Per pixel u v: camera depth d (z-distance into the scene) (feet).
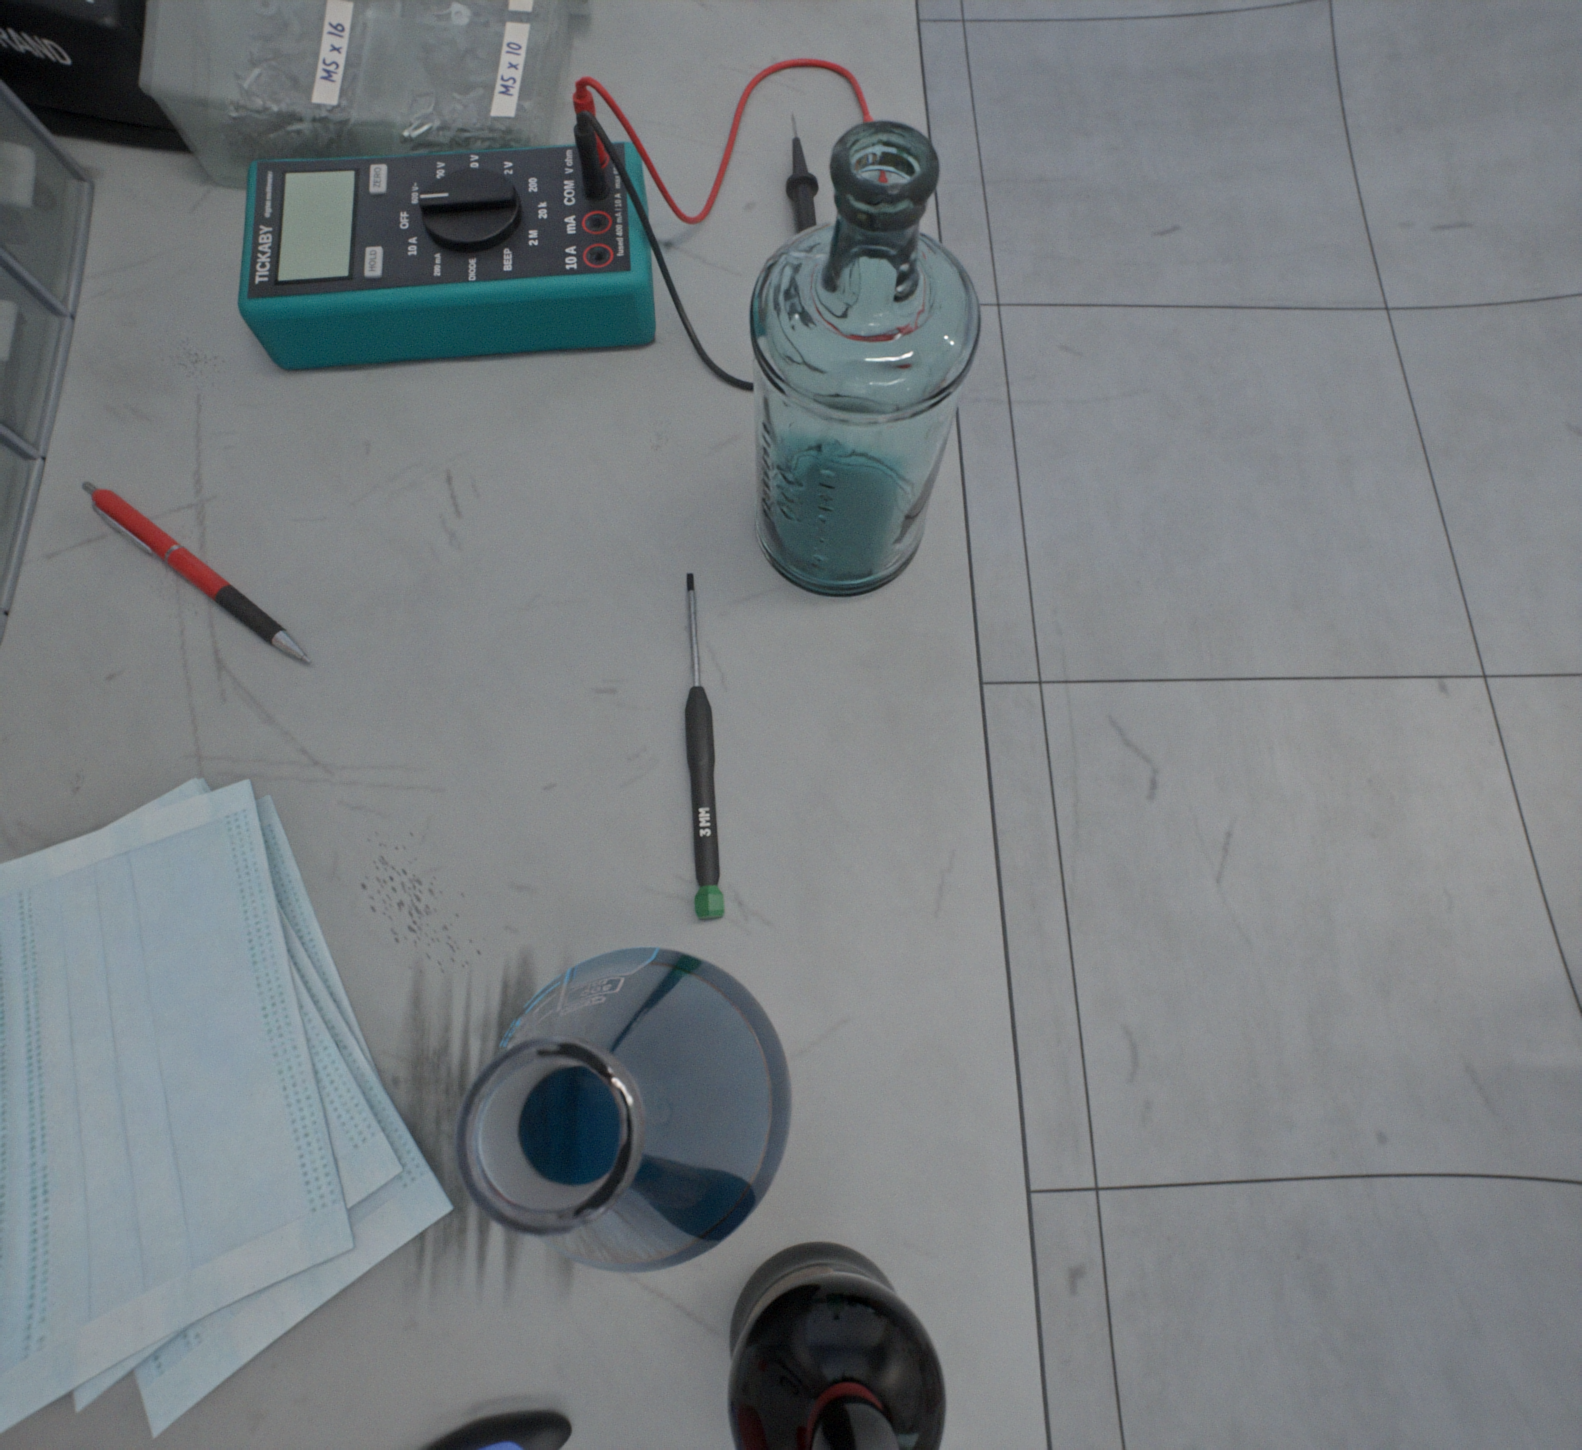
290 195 1.422
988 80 5.201
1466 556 4.375
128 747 1.312
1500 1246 3.513
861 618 1.396
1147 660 4.176
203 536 1.411
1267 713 4.116
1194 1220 3.508
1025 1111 3.610
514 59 1.514
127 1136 1.046
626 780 1.314
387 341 1.451
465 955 1.240
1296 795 4.008
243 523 1.419
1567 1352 3.436
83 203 1.569
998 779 3.998
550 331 1.467
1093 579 4.289
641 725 1.339
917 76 1.725
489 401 1.492
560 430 1.479
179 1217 1.021
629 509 1.441
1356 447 4.538
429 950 1.240
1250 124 5.147
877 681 1.367
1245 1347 3.386
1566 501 4.474
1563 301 4.812
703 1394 1.097
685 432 1.484
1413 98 5.195
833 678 1.367
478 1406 1.088
